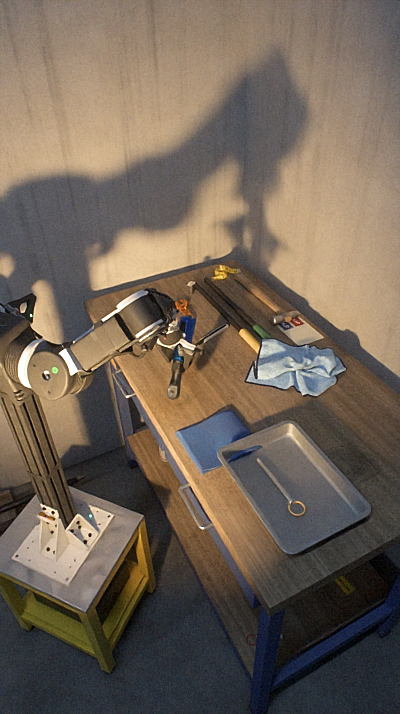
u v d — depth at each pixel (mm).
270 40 1460
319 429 1238
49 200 1556
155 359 1469
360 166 1294
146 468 1980
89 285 1791
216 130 1680
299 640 1471
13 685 1589
